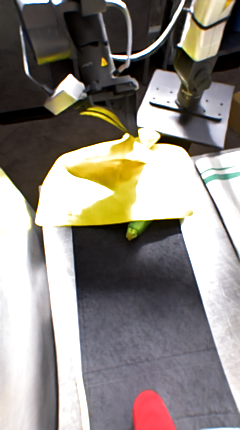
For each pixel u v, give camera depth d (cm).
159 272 46.9
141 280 46.2
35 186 152.2
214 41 47.4
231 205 51.6
